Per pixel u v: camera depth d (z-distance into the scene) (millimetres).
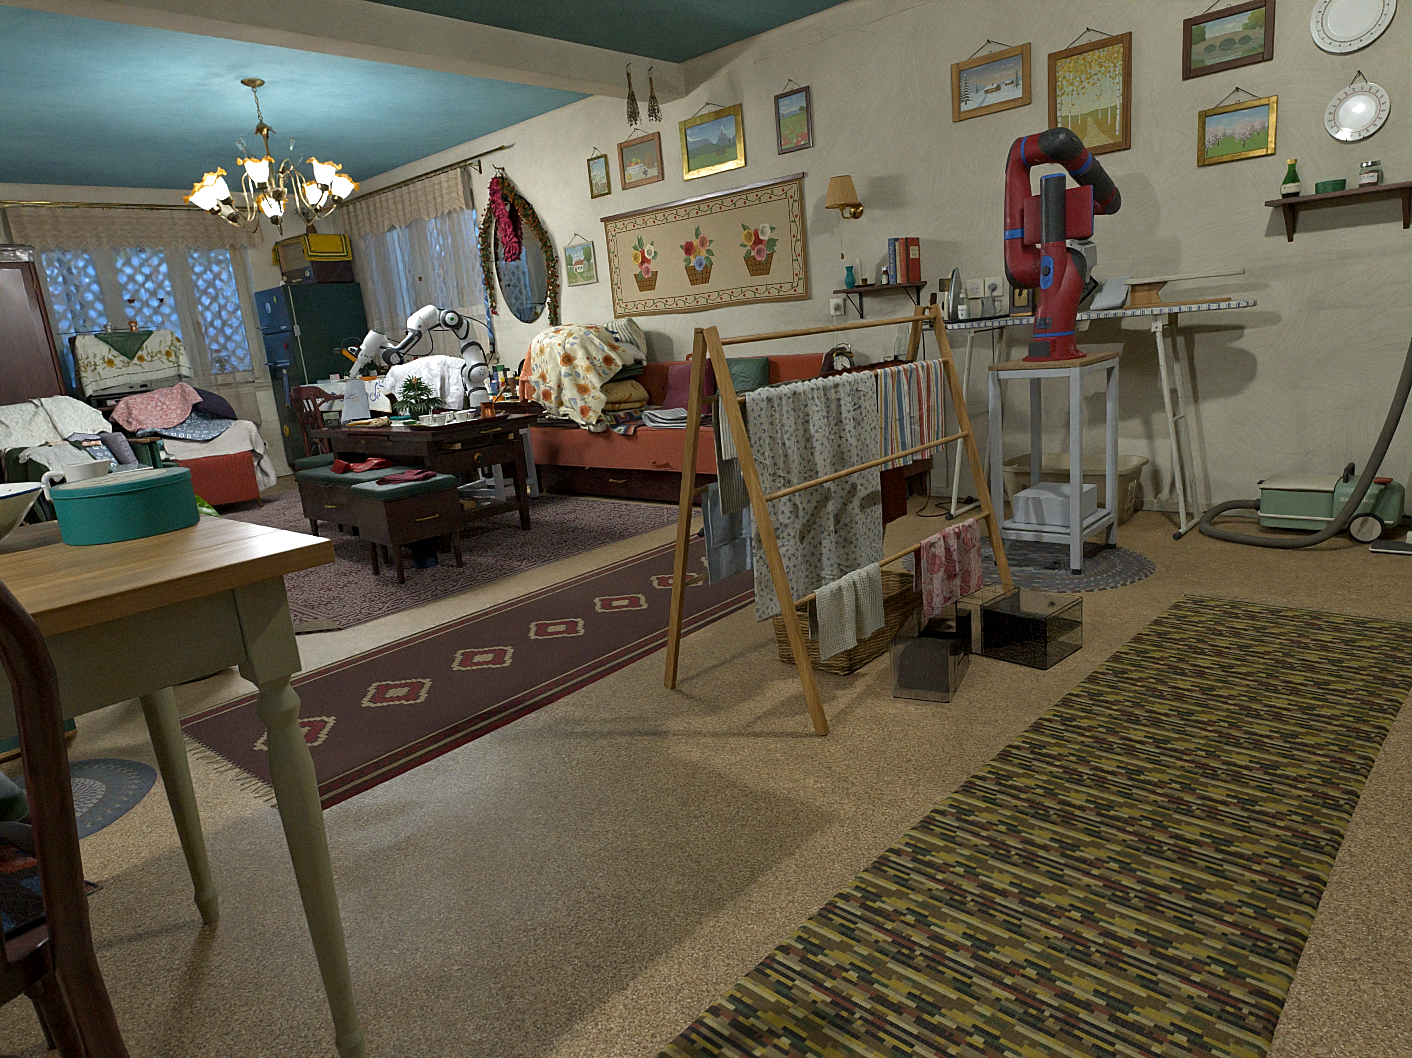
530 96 5387
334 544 4761
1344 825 1574
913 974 1319
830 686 2369
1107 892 1456
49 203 6438
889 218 4399
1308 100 3205
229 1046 1313
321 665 2913
